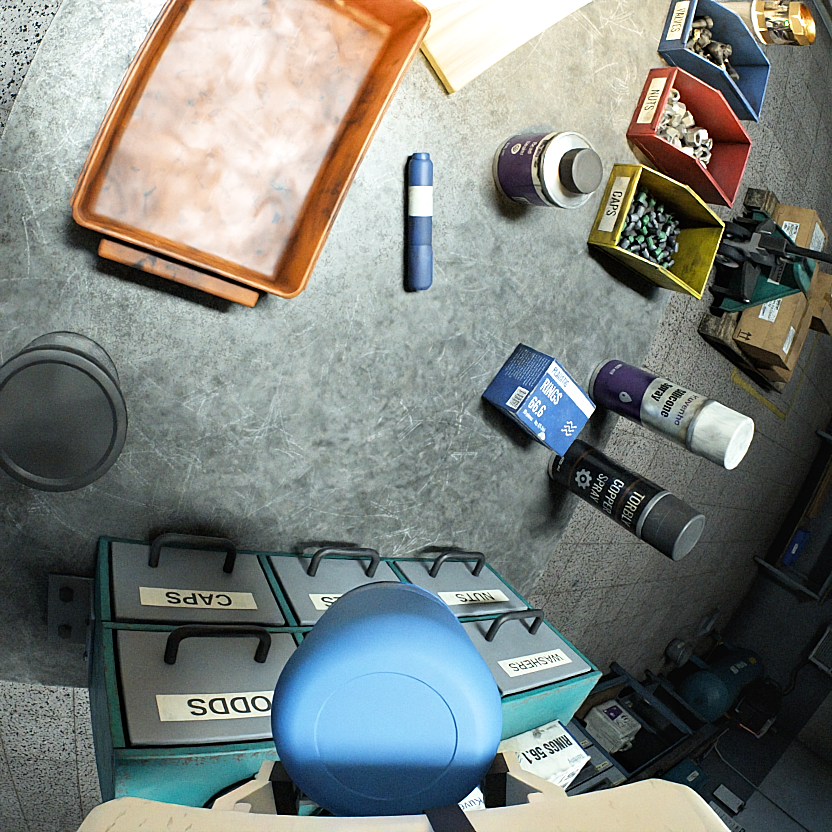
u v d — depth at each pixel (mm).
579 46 456
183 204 345
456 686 162
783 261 1781
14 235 290
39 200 291
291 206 387
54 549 389
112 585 362
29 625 396
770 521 4284
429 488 587
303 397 464
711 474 2976
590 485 617
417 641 167
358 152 339
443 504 609
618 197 532
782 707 4210
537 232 525
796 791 3062
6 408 270
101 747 301
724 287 2269
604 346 649
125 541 418
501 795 166
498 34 397
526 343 577
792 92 2063
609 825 118
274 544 509
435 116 419
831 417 4341
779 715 4205
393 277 463
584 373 648
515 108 453
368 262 445
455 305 509
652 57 508
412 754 156
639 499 561
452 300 505
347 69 361
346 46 351
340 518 539
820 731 3756
